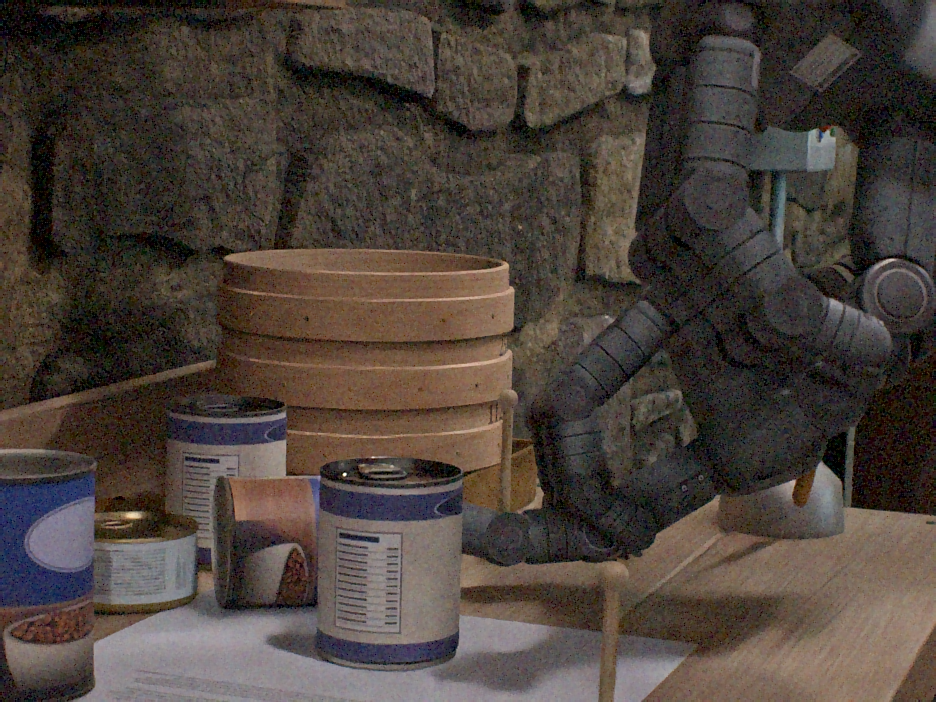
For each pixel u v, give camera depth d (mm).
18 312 1362
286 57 1732
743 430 870
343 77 1833
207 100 1597
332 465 1097
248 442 1260
